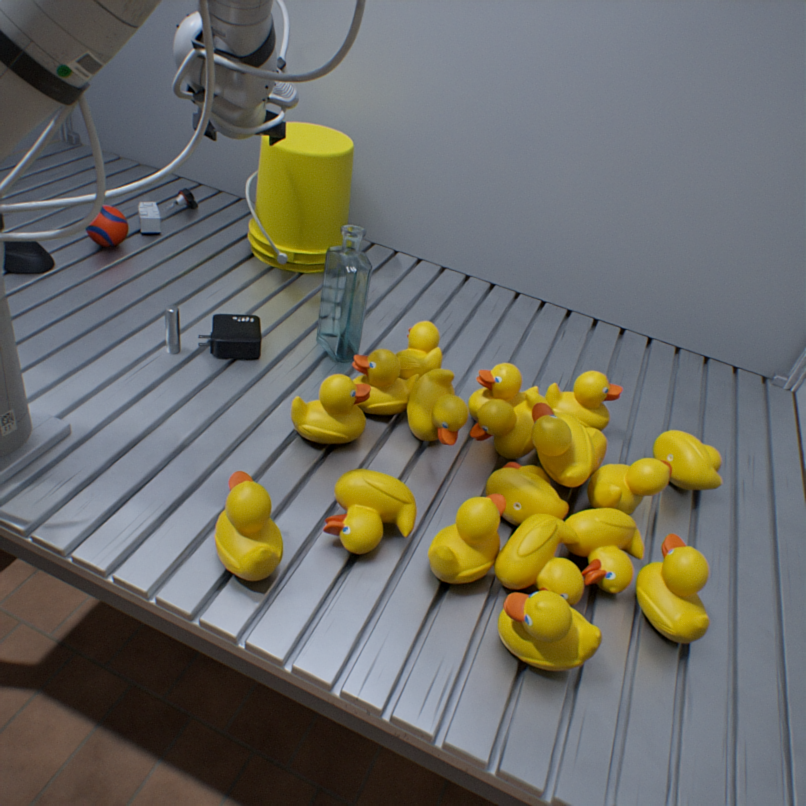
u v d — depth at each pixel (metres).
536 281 1.229
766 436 1.041
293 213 1.119
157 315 1.008
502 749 0.587
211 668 1.426
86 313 0.979
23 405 0.730
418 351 0.941
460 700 0.611
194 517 0.723
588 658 0.627
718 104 0.986
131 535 0.692
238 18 0.632
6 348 0.676
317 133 1.143
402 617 0.669
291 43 1.180
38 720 1.290
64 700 1.326
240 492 0.644
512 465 0.828
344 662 0.623
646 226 1.109
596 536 0.725
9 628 1.421
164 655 1.431
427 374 0.867
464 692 0.618
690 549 0.679
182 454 0.792
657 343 1.189
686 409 1.041
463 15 1.055
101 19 0.488
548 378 1.045
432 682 0.620
